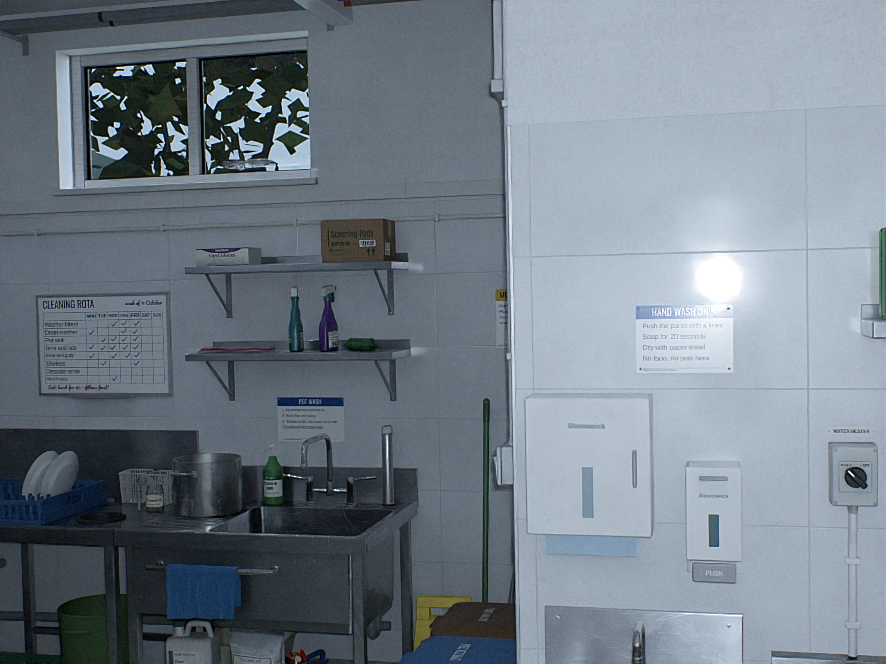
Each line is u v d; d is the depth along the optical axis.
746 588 2.499
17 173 5.130
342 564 4.052
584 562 2.581
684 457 2.518
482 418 4.670
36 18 4.839
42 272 5.118
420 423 4.733
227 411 4.935
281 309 4.856
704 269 2.490
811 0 2.417
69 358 5.090
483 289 4.645
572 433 2.449
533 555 2.608
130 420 5.047
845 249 2.419
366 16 4.715
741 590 2.502
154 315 4.982
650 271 2.517
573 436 2.449
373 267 4.480
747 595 2.499
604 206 2.535
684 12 2.480
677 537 2.529
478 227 4.639
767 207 2.453
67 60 5.152
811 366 2.446
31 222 5.120
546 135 2.558
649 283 2.519
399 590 4.787
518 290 2.589
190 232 4.939
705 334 2.489
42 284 5.120
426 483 4.739
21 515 4.523
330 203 4.788
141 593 4.245
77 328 5.074
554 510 2.466
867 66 2.397
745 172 2.461
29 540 4.334
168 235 4.965
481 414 4.671
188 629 4.428
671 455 2.525
